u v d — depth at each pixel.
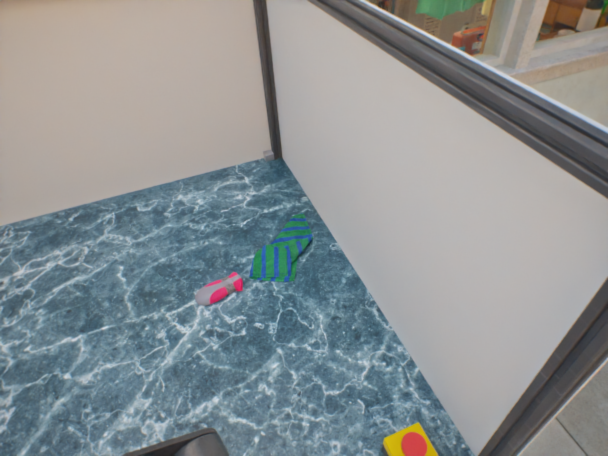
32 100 1.019
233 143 1.310
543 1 1.459
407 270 0.736
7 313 0.965
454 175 0.526
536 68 1.622
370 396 0.783
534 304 0.459
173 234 1.134
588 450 1.513
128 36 1.009
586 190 0.358
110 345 0.889
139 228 1.159
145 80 1.089
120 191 1.269
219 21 1.064
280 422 0.756
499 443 0.571
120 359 0.864
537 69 1.627
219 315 0.932
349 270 1.011
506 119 0.382
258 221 1.157
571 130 0.329
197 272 1.029
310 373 0.822
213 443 0.450
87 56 1.003
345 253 1.045
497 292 0.514
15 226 1.190
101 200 1.260
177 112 1.177
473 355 0.612
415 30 0.512
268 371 0.829
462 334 0.623
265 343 0.875
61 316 0.951
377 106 0.663
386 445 0.675
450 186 0.541
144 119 1.154
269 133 1.332
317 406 0.774
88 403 0.799
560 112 0.350
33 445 0.747
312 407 0.773
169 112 1.168
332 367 0.829
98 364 0.858
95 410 0.788
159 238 1.125
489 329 0.554
